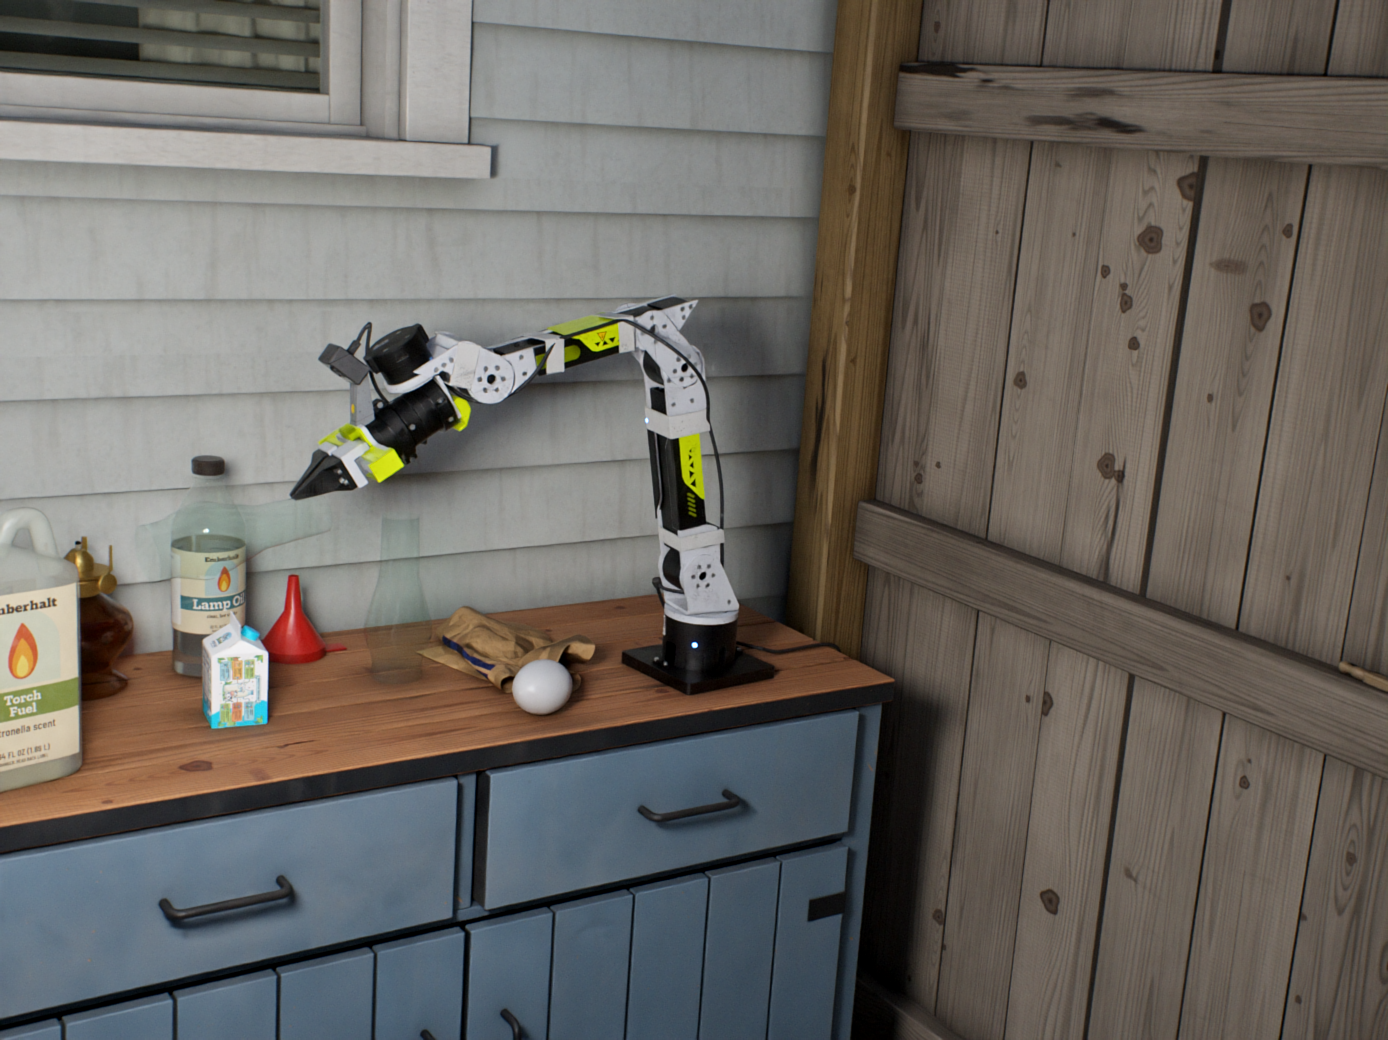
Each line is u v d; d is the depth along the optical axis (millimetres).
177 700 2011
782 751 2168
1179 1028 2223
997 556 2367
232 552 2056
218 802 1777
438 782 1912
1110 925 2302
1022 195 2328
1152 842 2228
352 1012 1920
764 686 2188
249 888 1815
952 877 2559
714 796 2126
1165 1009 2234
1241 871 2113
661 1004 2161
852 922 2333
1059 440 2305
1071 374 2278
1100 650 2221
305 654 2154
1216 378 2084
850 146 2481
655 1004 2155
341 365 1889
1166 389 2147
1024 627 2334
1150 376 2167
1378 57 1875
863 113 2453
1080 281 2252
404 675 2137
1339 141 1875
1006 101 2286
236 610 2079
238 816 1795
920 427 2538
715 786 2123
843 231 2509
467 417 1972
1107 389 2228
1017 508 2381
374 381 1946
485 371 1951
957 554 2434
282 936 1850
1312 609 1996
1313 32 1939
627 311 2075
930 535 2479
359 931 1900
